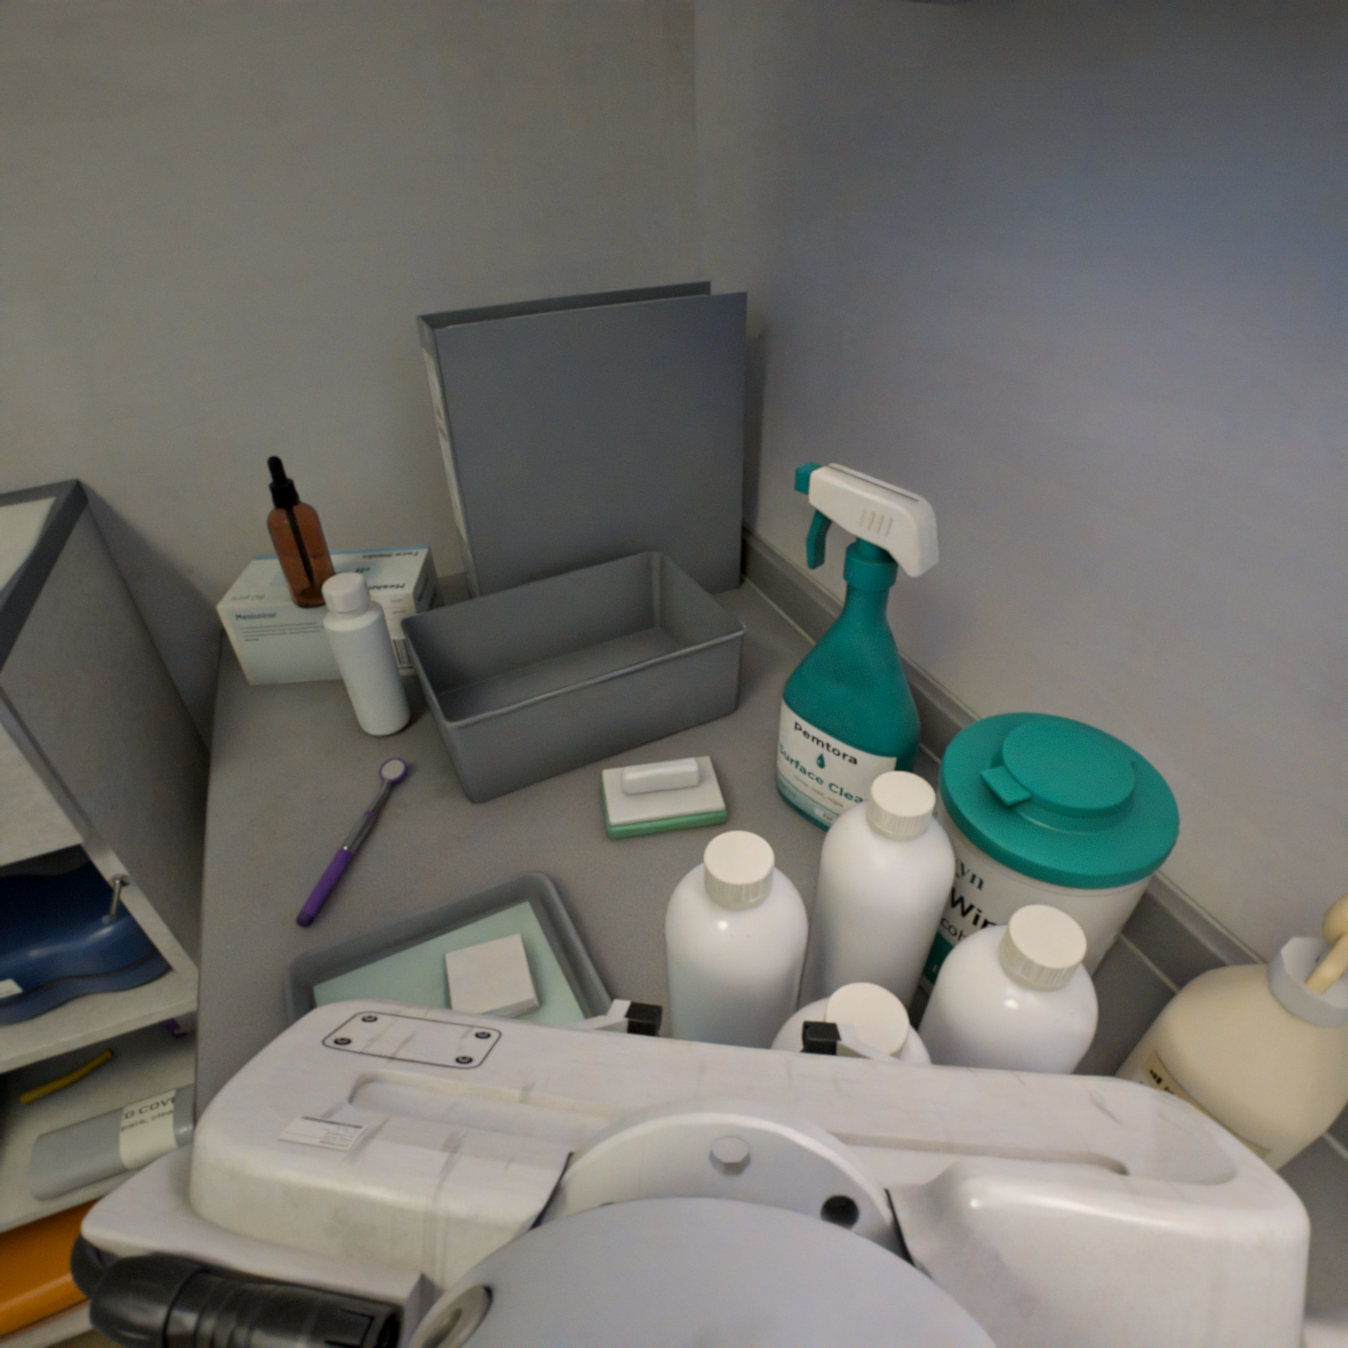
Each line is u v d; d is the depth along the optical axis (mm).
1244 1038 306
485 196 717
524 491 704
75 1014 688
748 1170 113
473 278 754
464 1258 108
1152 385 397
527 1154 121
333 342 733
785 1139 113
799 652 774
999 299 476
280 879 552
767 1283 67
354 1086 138
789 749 568
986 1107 149
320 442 779
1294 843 387
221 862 565
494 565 732
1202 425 378
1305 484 339
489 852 572
